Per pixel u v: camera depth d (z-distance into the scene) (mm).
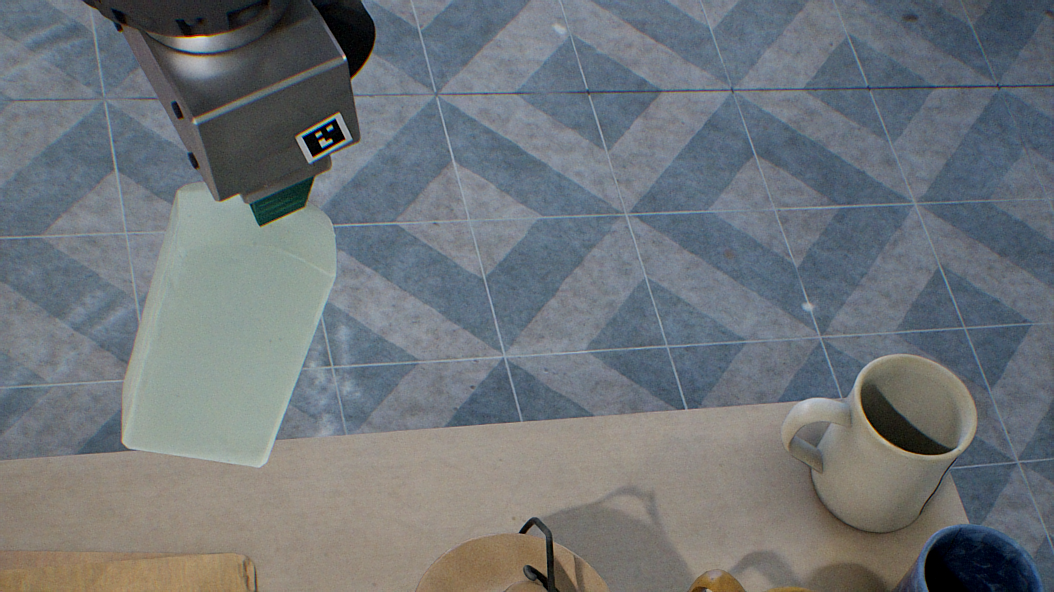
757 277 2500
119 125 2368
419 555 1155
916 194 2651
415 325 2323
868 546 1242
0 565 1083
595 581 1045
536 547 1047
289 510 1149
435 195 2436
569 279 2420
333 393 2243
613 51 2648
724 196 2559
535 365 2337
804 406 1187
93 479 1127
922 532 1259
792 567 1218
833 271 2538
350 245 2361
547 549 1007
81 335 2198
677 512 1218
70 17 2438
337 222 2375
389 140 2464
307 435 2204
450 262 2386
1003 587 1181
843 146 2664
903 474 1188
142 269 2266
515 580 1037
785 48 2737
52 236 2258
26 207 2270
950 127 2738
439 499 1179
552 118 2555
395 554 1152
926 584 1124
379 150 2451
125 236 2284
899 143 2695
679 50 2682
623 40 2664
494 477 1198
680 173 2561
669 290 2451
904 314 2530
